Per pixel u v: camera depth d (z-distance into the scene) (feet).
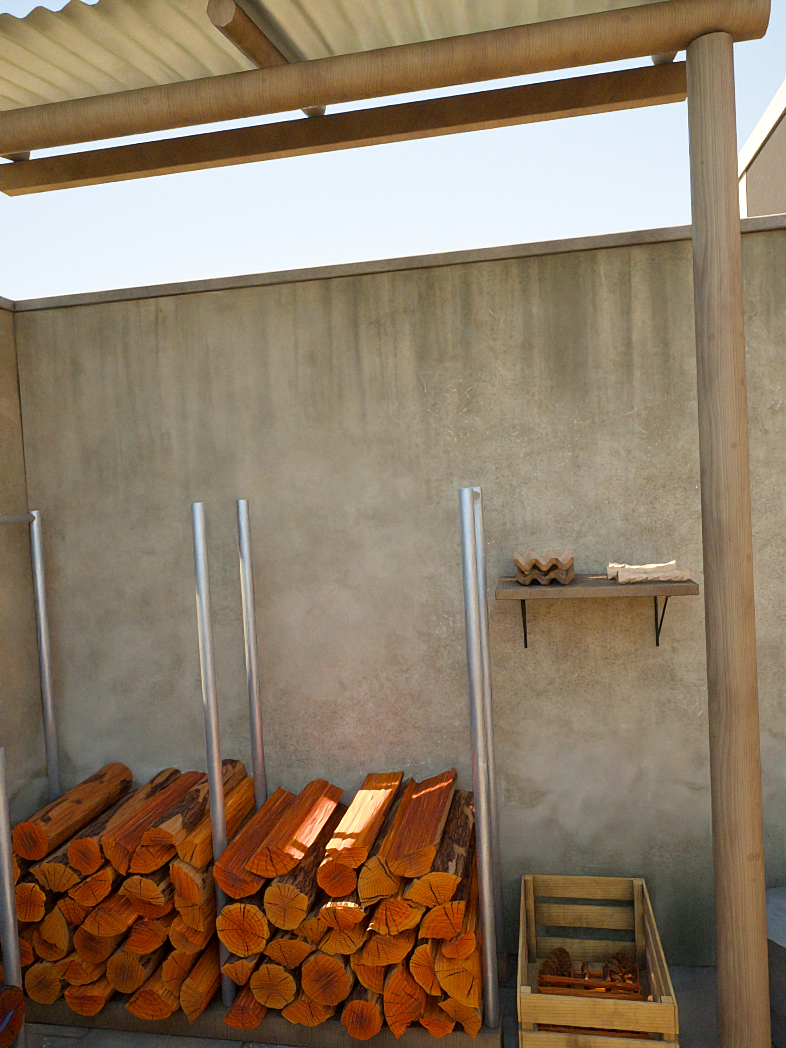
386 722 7.029
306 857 6.075
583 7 5.578
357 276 6.866
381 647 6.999
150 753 7.494
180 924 5.919
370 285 6.848
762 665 6.388
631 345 6.458
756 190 15.125
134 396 7.339
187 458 7.264
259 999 5.866
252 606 6.865
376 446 6.913
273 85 5.142
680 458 6.432
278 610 7.171
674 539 6.474
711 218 4.673
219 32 5.365
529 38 4.809
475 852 6.748
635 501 6.520
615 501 6.548
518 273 6.603
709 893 6.569
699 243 4.742
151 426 7.315
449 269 6.709
